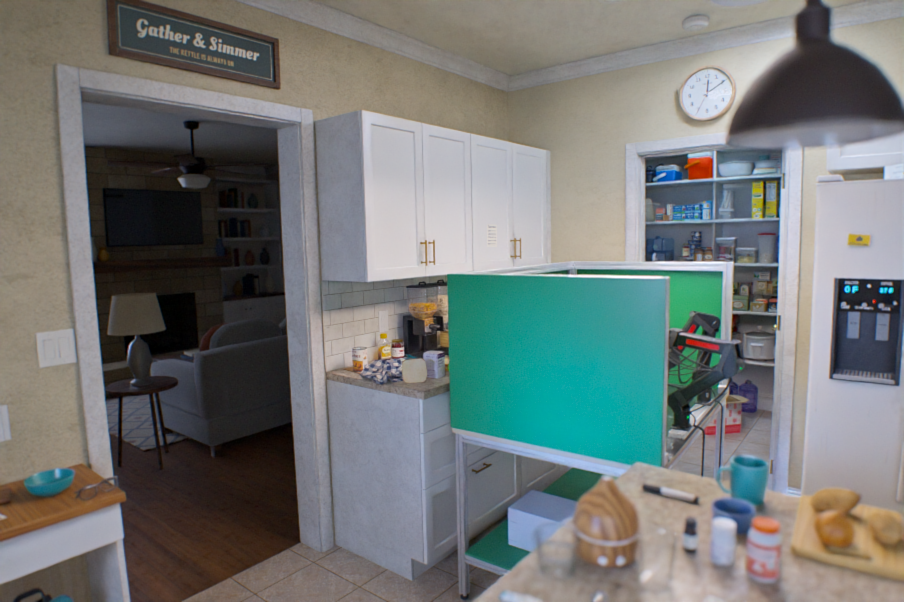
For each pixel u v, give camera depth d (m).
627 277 1.852
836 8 2.664
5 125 1.734
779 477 3.089
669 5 2.681
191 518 3.210
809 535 1.128
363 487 2.727
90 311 1.951
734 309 4.701
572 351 1.995
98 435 1.988
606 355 1.921
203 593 2.496
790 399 3.020
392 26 2.905
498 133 3.884
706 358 2.421
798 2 2.625
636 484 1.447
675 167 4.933
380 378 2.632
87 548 1.662
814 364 2.274
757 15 2.796
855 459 2.210
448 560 2.746
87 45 1.904
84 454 1.968
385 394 2.564
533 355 2.089
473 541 2.918
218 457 4.154
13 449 1.795
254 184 8.043
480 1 2.618
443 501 2.592
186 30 2.166
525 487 3.151
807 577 1.015
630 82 3.410
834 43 0.805
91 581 1.967
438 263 2.956
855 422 2.199
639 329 1.845
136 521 3.173
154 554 2.823
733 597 0.970
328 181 2.664
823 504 1.205
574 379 2.001
